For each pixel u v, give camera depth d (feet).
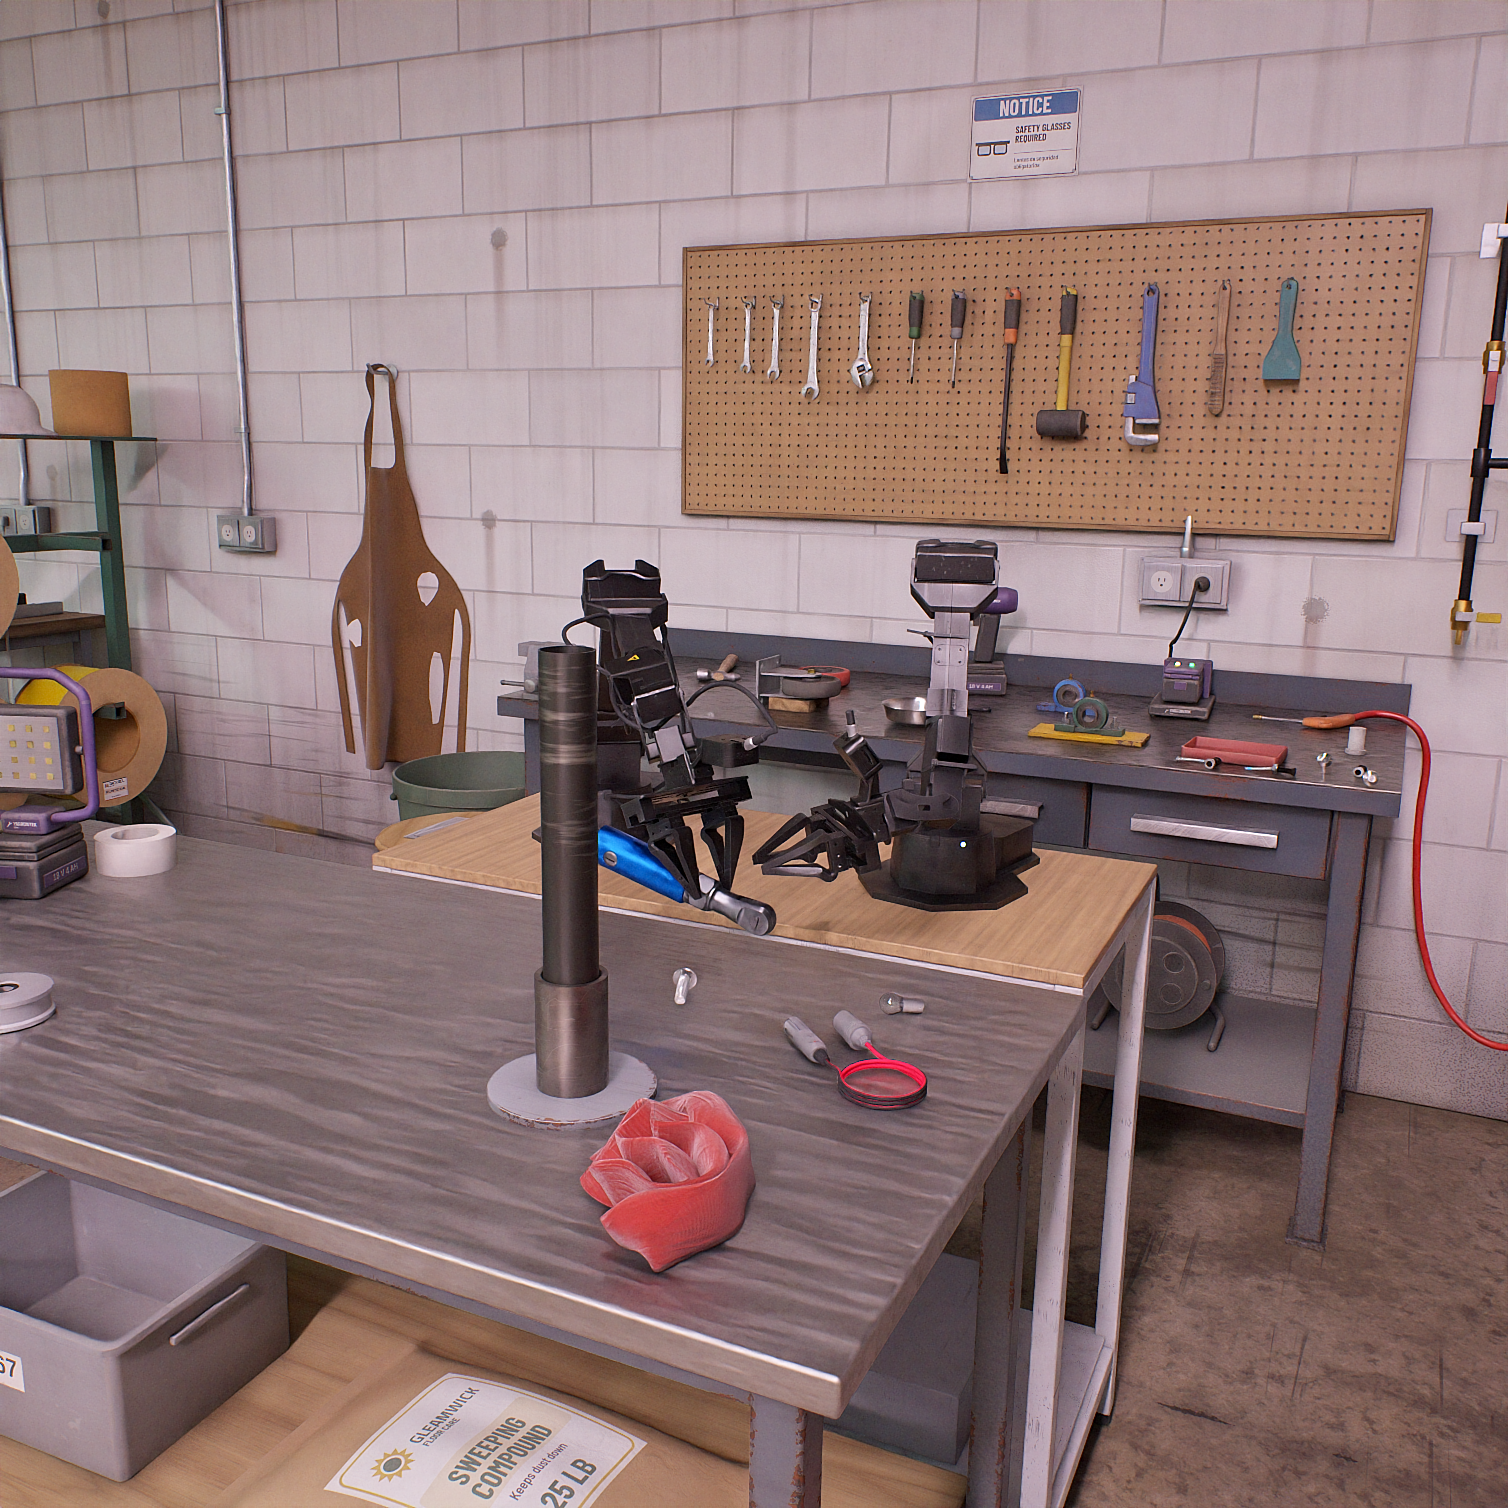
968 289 10.481
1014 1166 4.775
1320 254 9.425
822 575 11.520
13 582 12.680
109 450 14.292
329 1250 3.362
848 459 11.141
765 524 11.654
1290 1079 9.010
